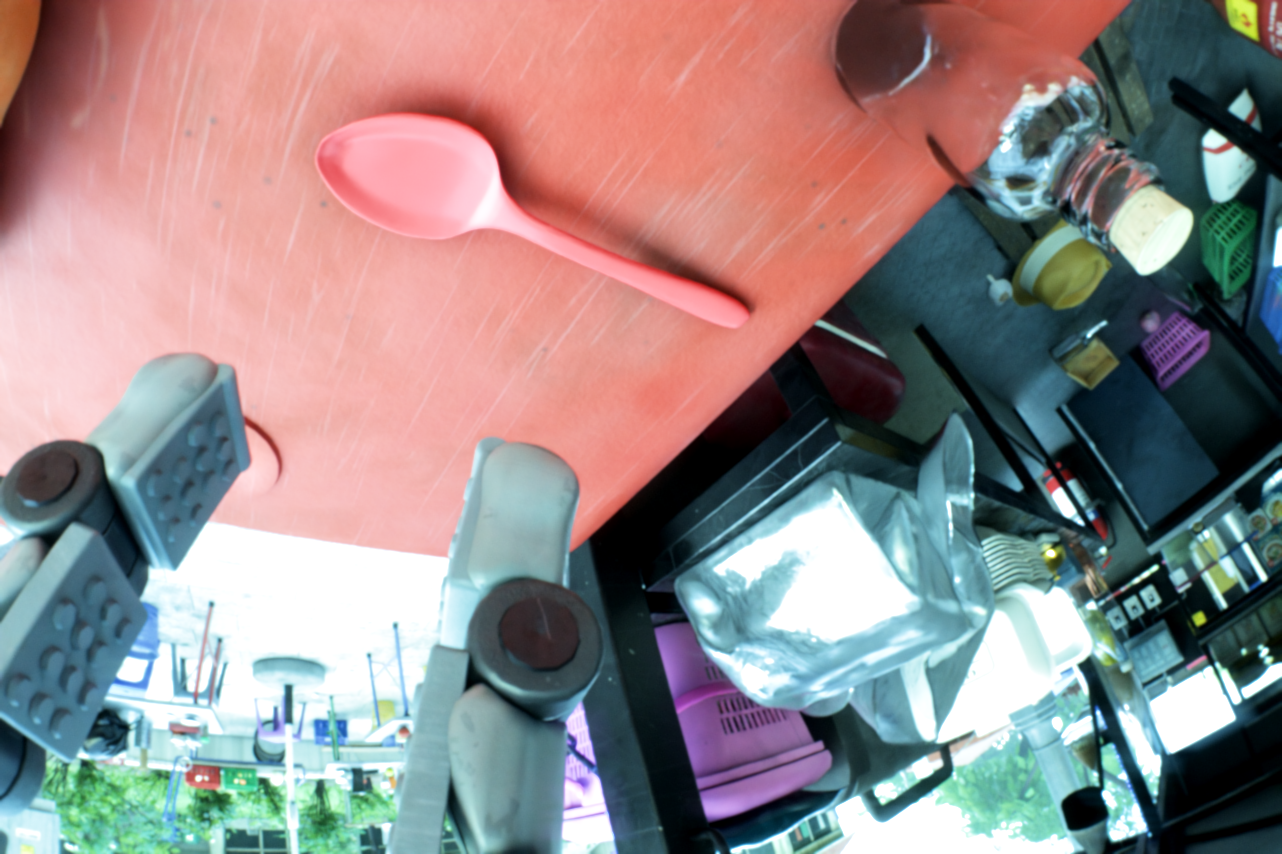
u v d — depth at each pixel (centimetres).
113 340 13.6
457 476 24.0
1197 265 124.2
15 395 13.3
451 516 26.4
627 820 33.1
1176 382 155.5
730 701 55.3
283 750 370.8
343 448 20.8
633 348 20.6
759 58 12.9
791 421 38.2
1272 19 40.0
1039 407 166.8
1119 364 156.4
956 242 96.8
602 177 14.9
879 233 18.8
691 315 20.0
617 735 36.0
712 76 13.1
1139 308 134.4
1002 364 137.3
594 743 37.8
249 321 15.1
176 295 13.4
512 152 13.6
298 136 11.5
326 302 15.5
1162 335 146.7
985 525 61.6
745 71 13.2
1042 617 68.0
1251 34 47.1
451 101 12.1
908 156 16.3
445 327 17.6
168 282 13.0
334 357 17.2
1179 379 154.6
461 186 13.5
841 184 16.7
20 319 11.5
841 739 56.5
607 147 14.2
